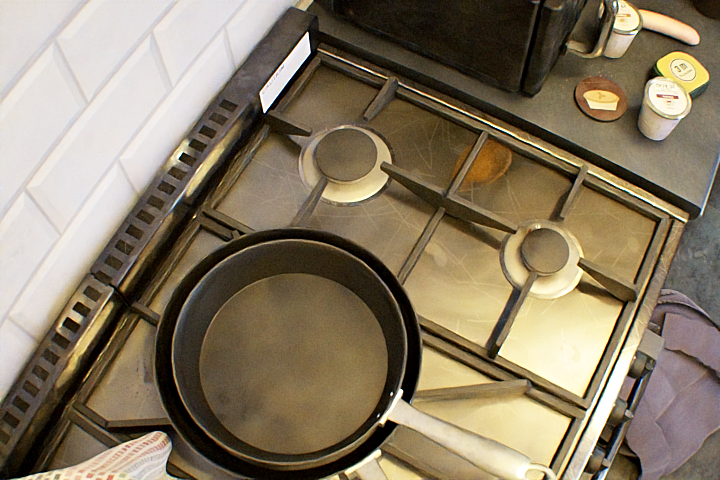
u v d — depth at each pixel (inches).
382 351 32.50
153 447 29.46
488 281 35.88
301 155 38.76
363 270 32.23
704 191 36.80
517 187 37.87
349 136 38.00
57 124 27.08
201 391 31.75
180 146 36.16
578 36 40.85
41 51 24.41
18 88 24.15
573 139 38.06
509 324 33.28
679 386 61.01
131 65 29.81
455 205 36.07
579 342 34.57
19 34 22.70
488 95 39.19
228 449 28.90
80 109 28.09
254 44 38.64
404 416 29.39
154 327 35.24
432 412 33.45
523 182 37.98
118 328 35.14
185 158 35.85
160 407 33.69
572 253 36.23
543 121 38.51
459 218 37.22
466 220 37.17
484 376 34.05
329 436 31.07
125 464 25.87
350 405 31.59
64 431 32.75
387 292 31.46
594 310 35.18
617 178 37.57
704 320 60.59
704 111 38.80
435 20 36.80
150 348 34.83
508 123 39.60
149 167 35.02
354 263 32.30
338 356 32.45
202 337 32.76
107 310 33.38
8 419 30.78
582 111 38.57
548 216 37.19
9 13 21.73
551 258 35.15
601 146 37.88
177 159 35.87
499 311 35.28
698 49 40.61
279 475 30.17
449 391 32.14
